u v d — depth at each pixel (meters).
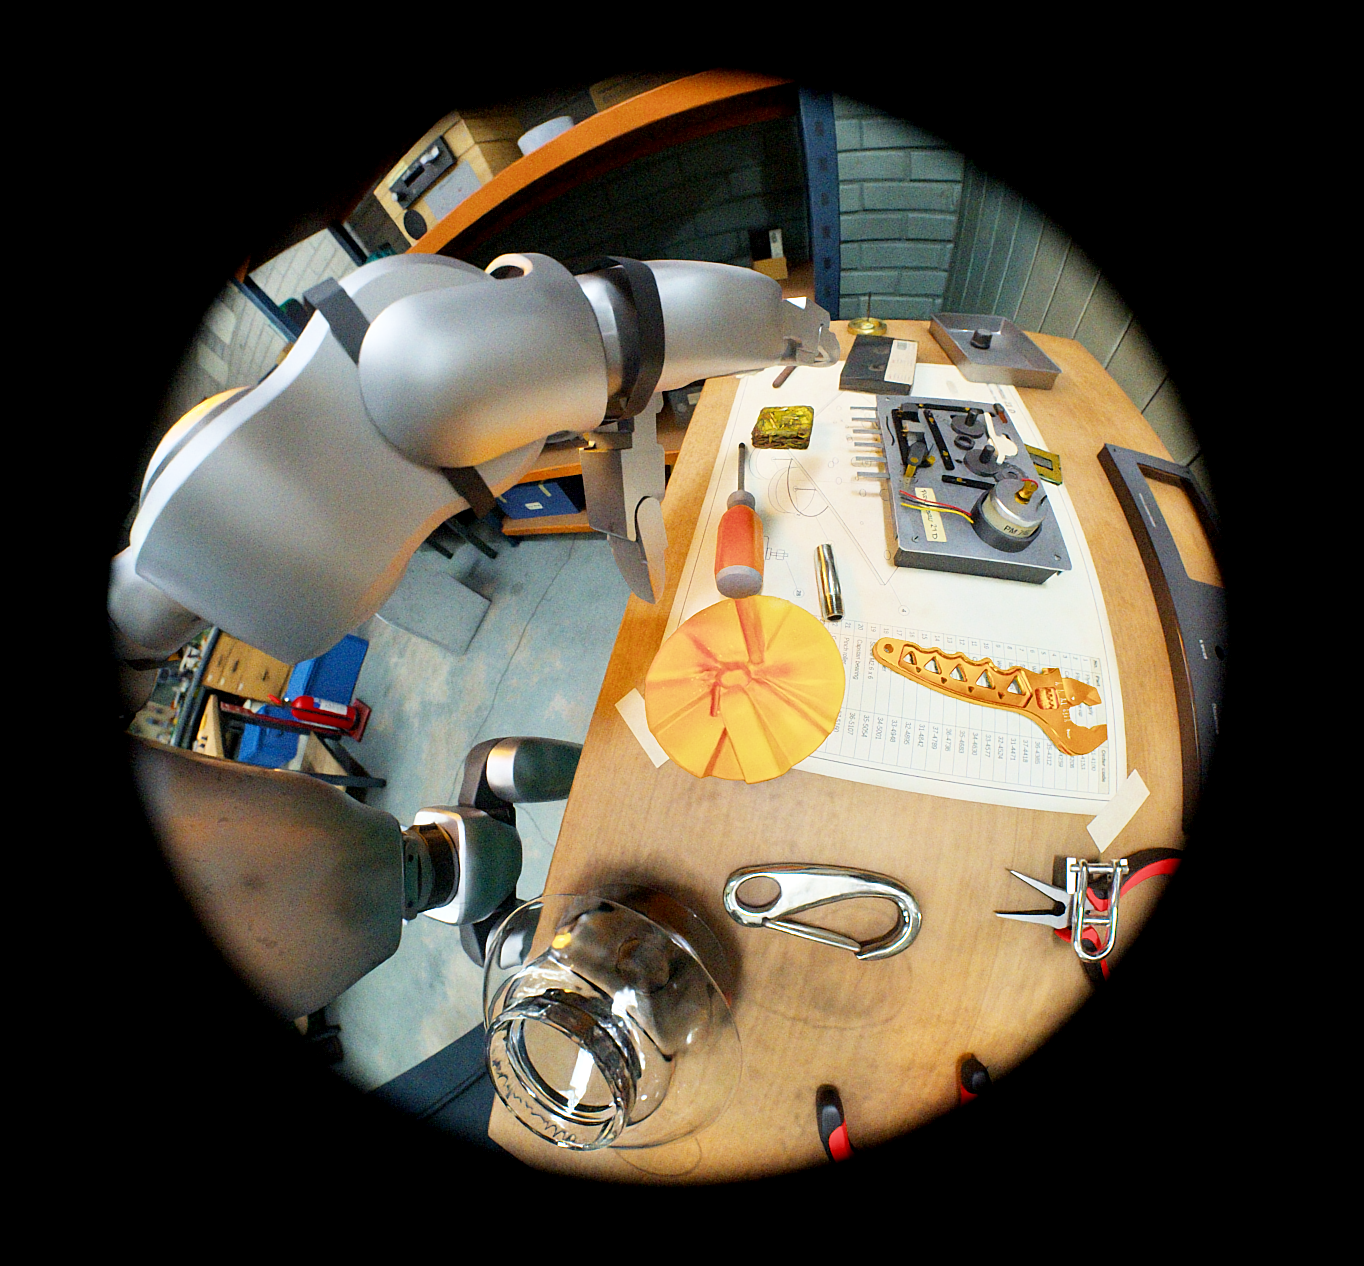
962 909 0.103
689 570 0.229
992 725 0.132
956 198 0.343
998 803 0.117
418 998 0.818
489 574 1.661
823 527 0.211
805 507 0.222
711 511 0.246
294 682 1.521
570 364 0.062
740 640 0.142
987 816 0.117
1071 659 0.126
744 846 0.150
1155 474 0.129
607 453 0.107
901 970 0.101
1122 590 0.123
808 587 0.197
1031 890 0.094
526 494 1.329
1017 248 0.258
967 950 0.094
